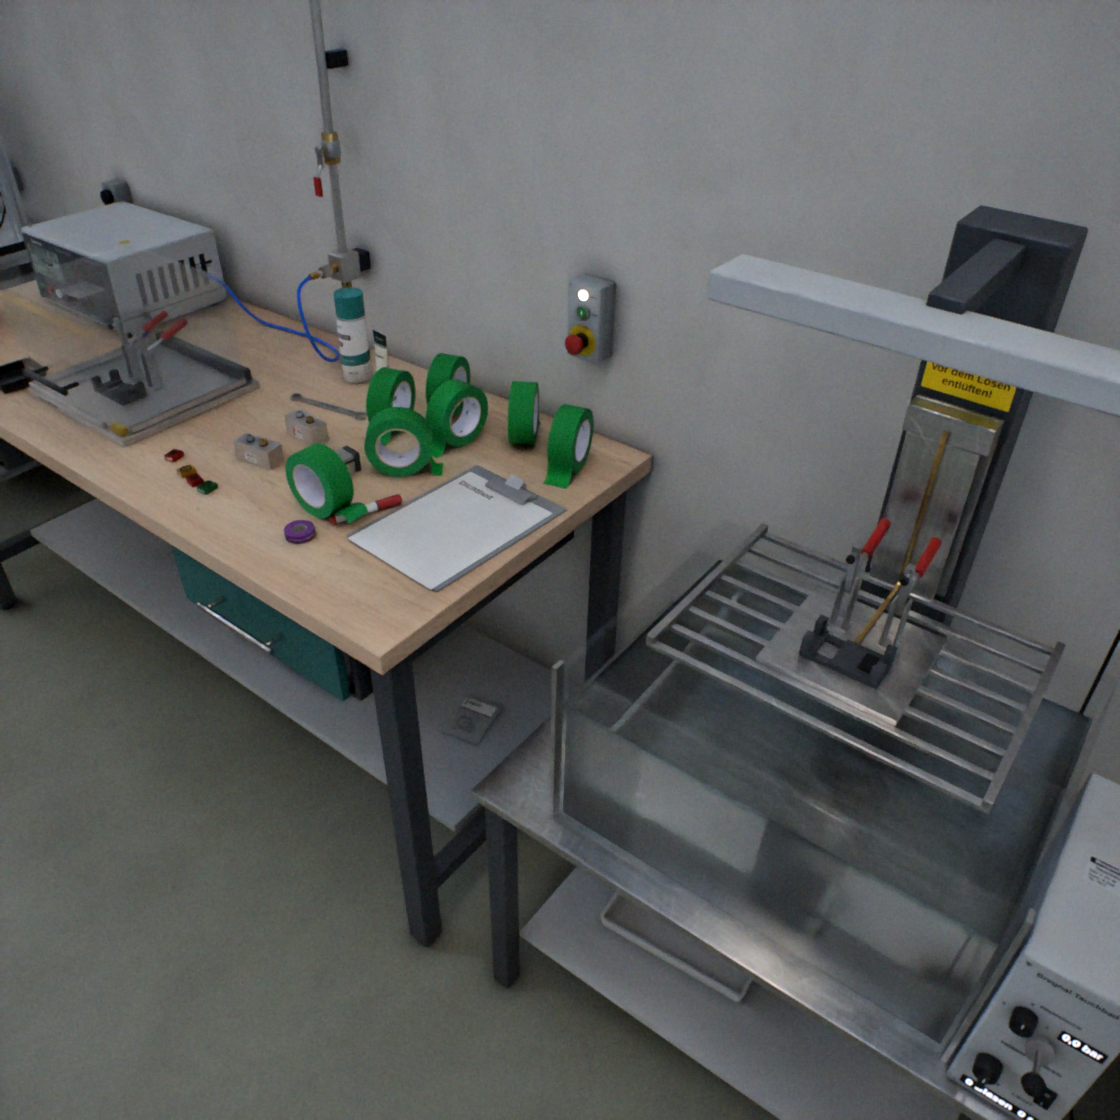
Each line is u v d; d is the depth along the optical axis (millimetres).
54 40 2428
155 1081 1718
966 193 1270
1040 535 1441
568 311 1743
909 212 1330
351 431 1898
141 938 1953
